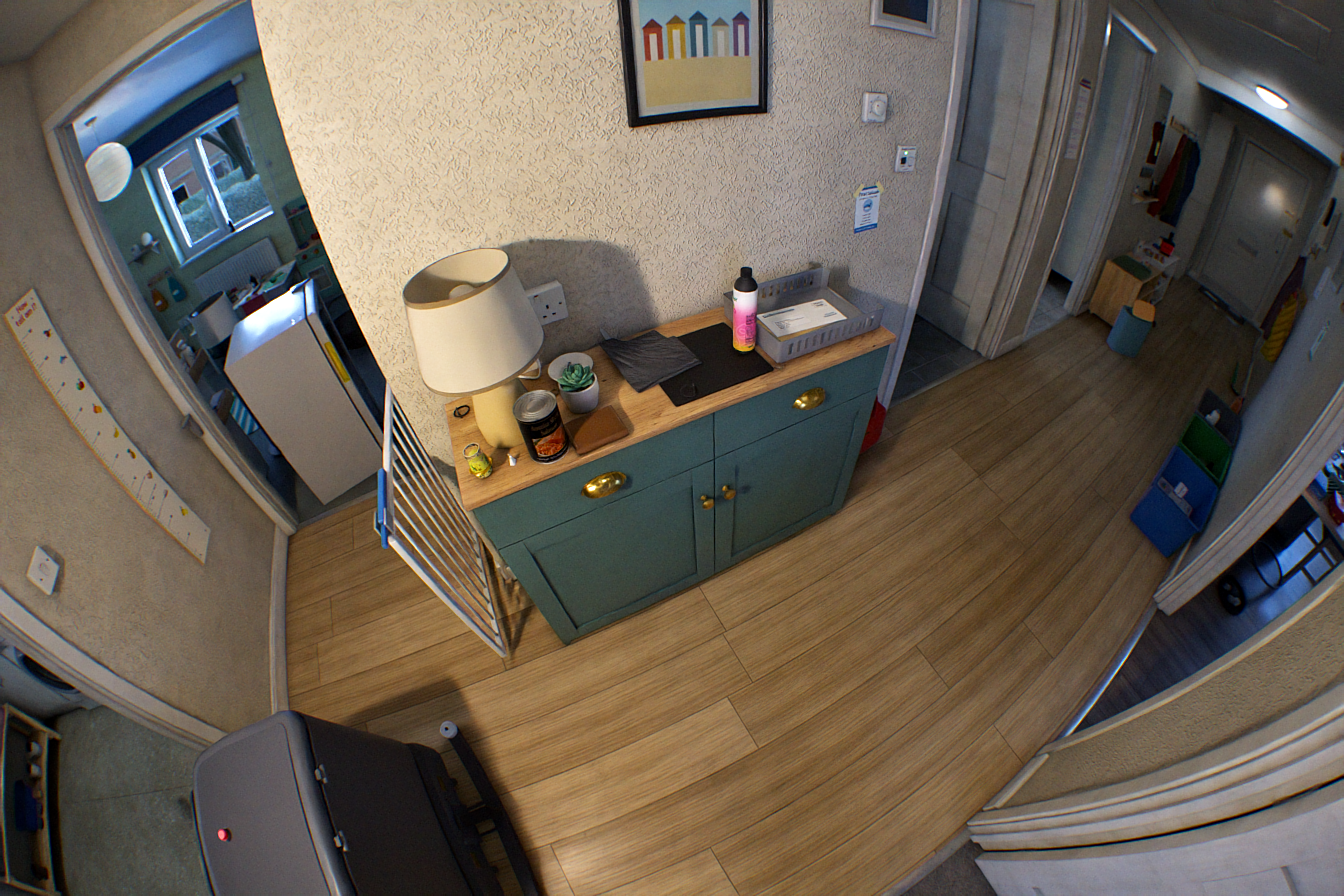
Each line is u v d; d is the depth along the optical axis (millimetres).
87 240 614
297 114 534
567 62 722
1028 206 1794
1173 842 326
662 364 1111
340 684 1333
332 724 766
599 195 948
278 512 1688
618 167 923
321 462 1778
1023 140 1604
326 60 500
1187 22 991
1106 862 451
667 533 1289
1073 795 643
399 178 721
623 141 887
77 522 553
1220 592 1256
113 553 673
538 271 1001
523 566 1079
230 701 953
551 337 1128
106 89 407
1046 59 1268
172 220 2338
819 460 1428
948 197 2141
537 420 847
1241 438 1528
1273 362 1524
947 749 1157
